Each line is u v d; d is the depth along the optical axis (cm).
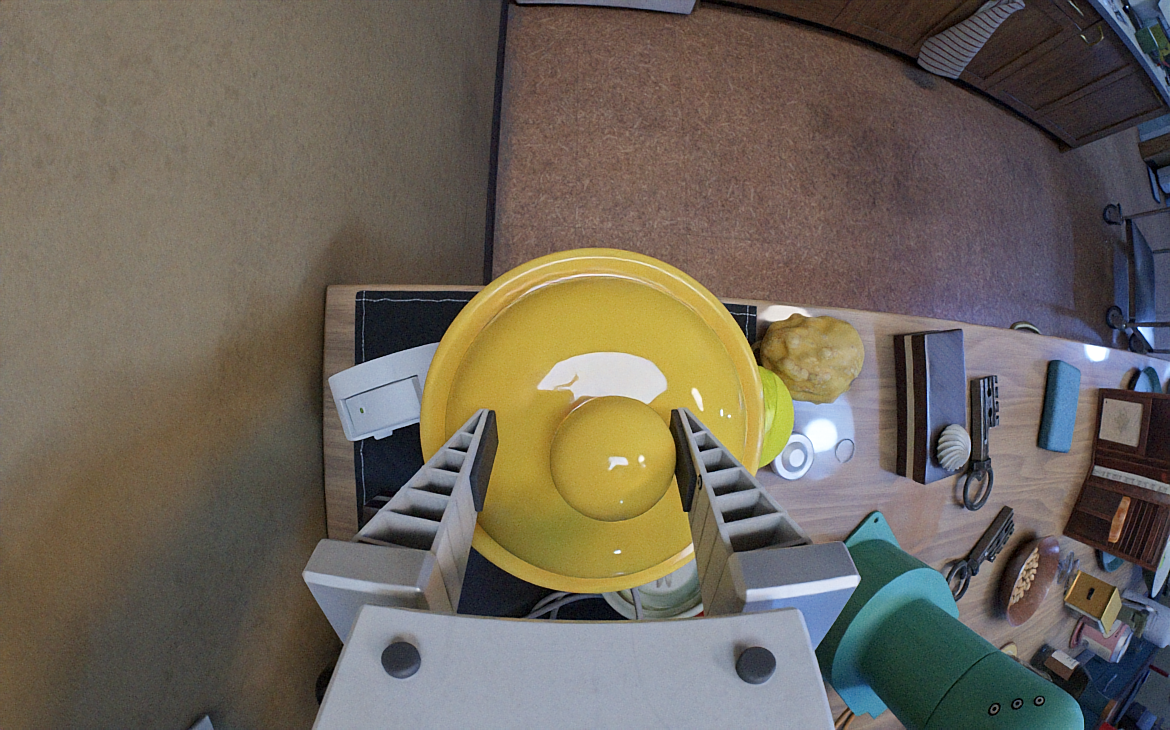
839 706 33.1
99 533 13.1
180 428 19.2
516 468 15.3
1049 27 52.9
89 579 12.1
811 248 120.7
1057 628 30.6
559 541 15.5
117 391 14.9
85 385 13.1
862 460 32.6
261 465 26.6
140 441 16.3
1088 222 109.1
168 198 17.1
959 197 116.1
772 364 29.7
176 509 18.4
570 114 123.4
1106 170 105.1
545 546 15.7
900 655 21.0
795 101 119.3
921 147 116.6
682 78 121.2
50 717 7.4
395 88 45.1
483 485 12.9
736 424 15.6
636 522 15.2
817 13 103.0
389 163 46.5
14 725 5.5
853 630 25.5
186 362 19.6
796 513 33.0
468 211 92.2
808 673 5.2
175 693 15.4
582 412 12.8
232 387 23.7
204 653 18.5
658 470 12.1
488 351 16.1
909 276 118.8
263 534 26.3
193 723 15.9
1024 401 31.1
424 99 55.9
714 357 15.6
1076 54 52.9
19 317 9.6
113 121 12.6
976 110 113.6
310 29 26.3
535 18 123.0
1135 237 84.9
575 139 123.6
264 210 25.5
